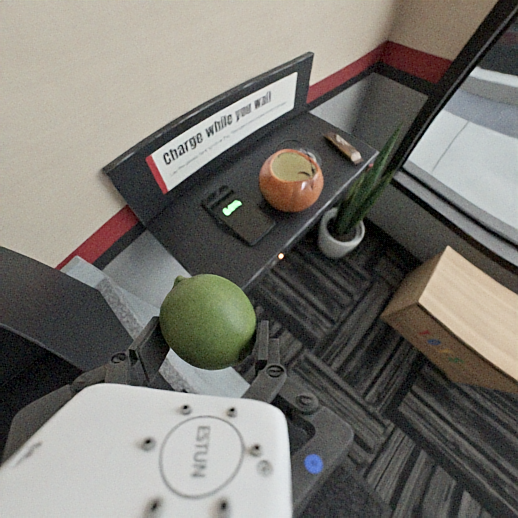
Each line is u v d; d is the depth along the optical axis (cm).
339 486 97.8
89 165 31.3
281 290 139.0
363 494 96.6
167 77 31.1
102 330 33.0
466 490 98.2
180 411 8.4
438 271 98.2
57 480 6.0
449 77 67.5
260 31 36.6
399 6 65.1
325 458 7.9
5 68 20.7
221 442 7.2
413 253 136.3
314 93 62.9
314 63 53.1
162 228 46.8
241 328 14.1
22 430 8.8
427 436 105.7
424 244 124.7
